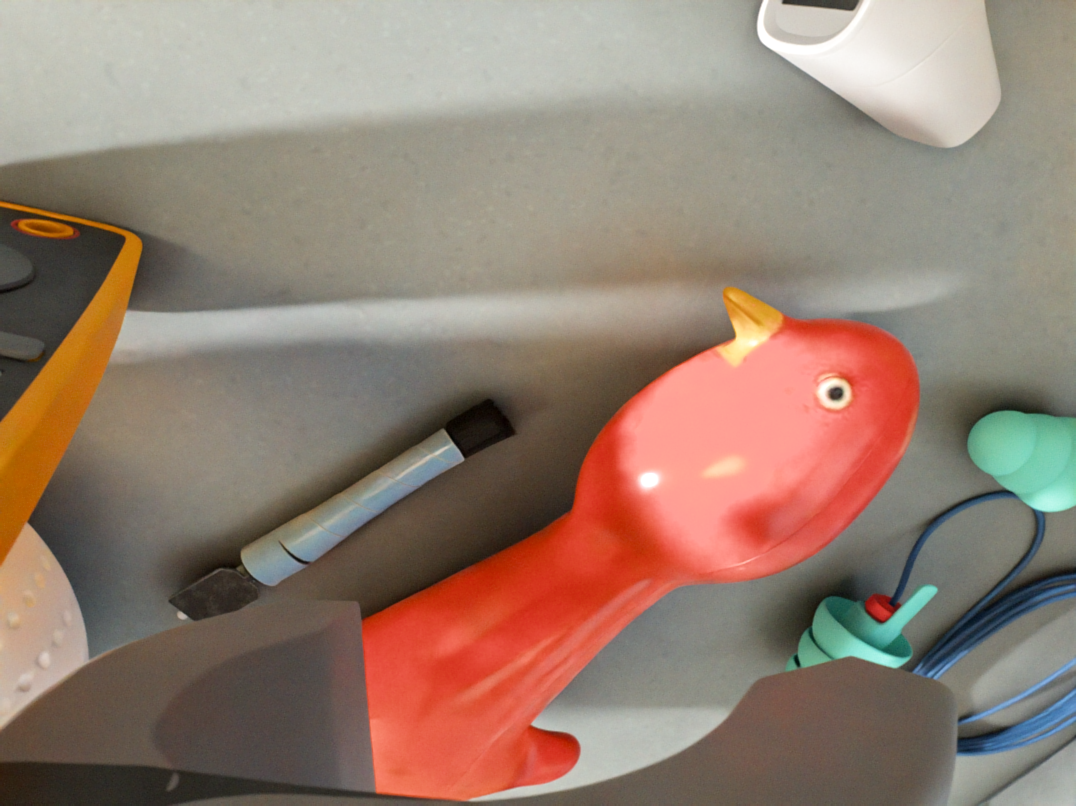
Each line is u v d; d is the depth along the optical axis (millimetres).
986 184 236
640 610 229
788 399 204
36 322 149
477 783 239
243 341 227
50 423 131
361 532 256
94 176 204
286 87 202
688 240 232
